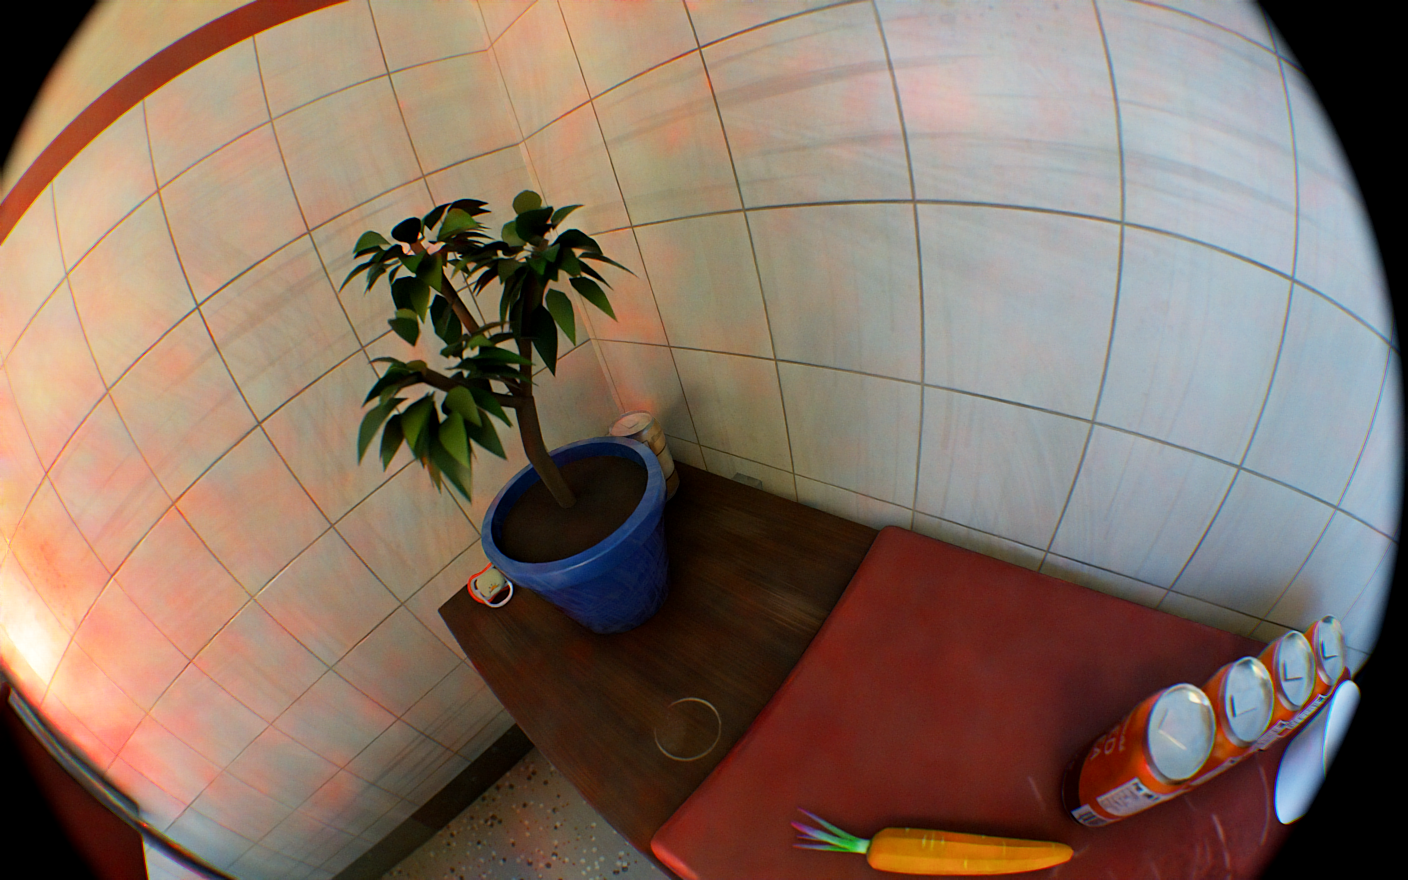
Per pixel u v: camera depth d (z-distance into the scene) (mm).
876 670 294
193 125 181
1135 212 147
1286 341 79
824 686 298
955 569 338
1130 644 207
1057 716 202
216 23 129
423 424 230
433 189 431
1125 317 188
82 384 153
